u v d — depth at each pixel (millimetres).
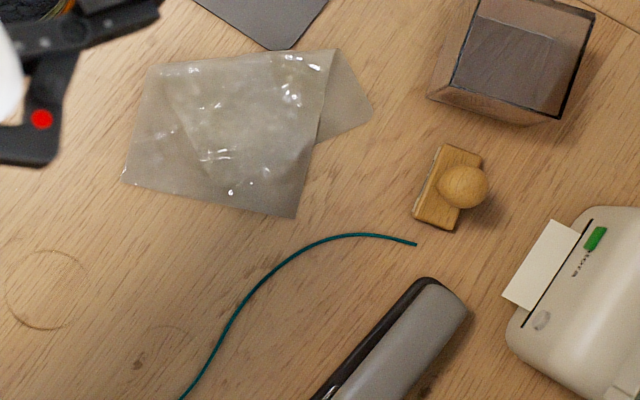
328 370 632
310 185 639
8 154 278
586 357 505
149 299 635
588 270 536
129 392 631
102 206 639
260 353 633
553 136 641
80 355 633
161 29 646
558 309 541
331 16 647
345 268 636
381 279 636
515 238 637
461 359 632
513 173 640
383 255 636
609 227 547
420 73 644
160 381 632
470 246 637
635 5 647
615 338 504
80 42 291
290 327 634
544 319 545
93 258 637
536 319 552
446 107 643
